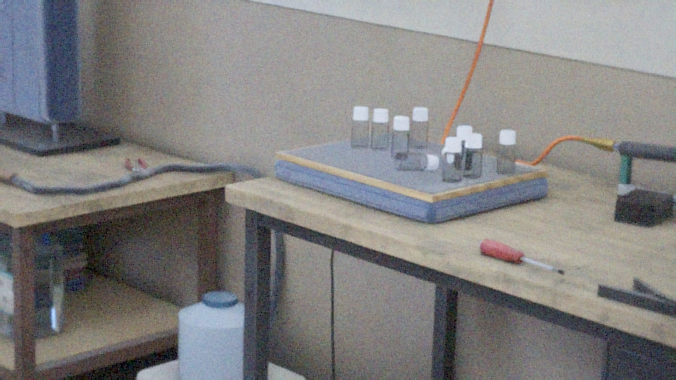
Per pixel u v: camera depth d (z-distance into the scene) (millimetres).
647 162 3310
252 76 4207
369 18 3849
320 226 3028
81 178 4197
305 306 4193
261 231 3226
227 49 4266
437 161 3141
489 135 3622
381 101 3863
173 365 4036
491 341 3716
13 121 4765
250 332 3285
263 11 4134
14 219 3849
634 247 2871
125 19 4586
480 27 3591
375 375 4032
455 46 3656
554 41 3441
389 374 3993
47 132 4633
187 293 4570
